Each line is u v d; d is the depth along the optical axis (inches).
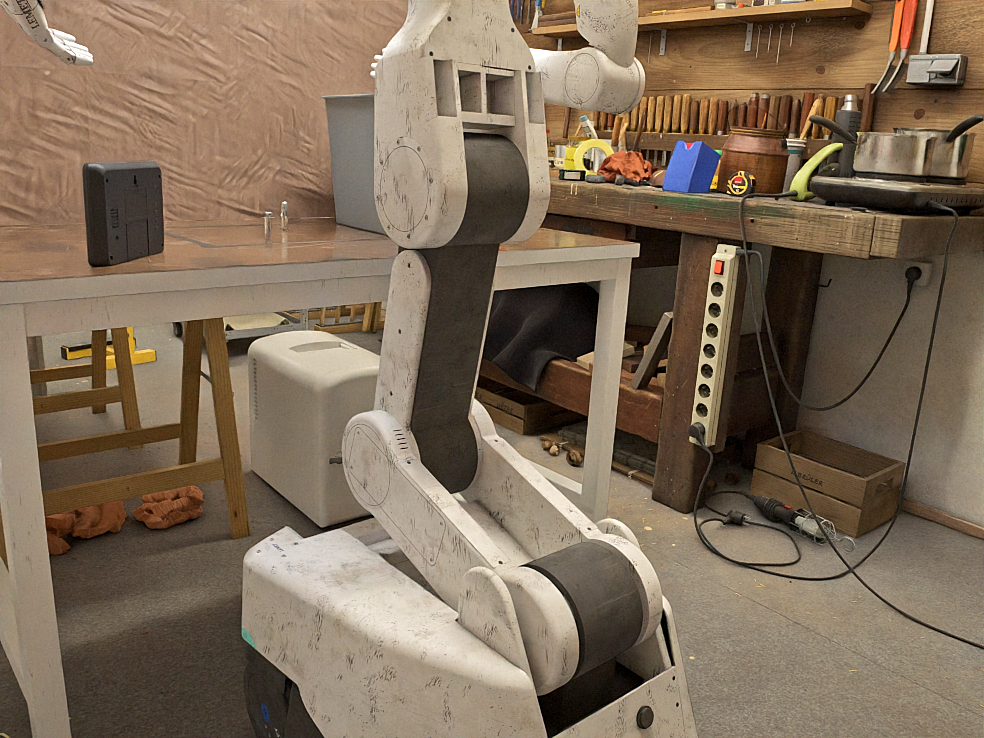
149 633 63.27
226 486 78.69
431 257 43.66
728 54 103.69
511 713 36.98
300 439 82.49
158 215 47.24
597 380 69.30
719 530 86.63
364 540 54.65
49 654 42.89
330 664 42.21
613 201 91.31
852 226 70.28
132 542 77.16
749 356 93.84
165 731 52.86
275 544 48.05
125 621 64.60
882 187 71.16
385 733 39.80
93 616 64.95
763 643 66.50
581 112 124.79
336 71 71.35
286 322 146.78
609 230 94.66
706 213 81.91
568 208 96.91
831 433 100.26
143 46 60.46
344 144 64.85
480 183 41.12
